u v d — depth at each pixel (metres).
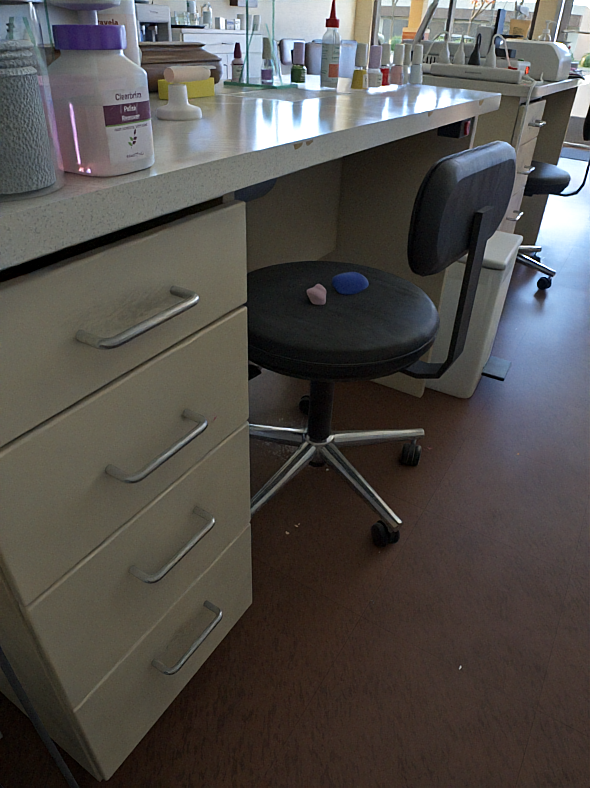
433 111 0.776
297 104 0.750
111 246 0.397
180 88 0.584
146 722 0.687
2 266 0.298
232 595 0.790
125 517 0.510
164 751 0.743
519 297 2.095
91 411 0.427
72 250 0.629
